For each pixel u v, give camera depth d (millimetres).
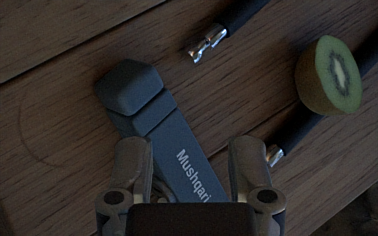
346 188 621
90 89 448
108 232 229
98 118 456
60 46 430
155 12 466
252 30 519
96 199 238
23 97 422
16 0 408
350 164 618
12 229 437
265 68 535
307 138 578
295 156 574
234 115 526
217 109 515
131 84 429
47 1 419
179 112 453
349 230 1635
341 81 531
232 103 522
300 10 544
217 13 497
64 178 450
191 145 465
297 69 533
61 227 457
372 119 623
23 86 421
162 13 469
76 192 458
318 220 608
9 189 429
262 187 243
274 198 236
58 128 441
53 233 454
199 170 473
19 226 438
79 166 455
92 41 444
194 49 475
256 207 234
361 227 1630
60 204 453
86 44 441
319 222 609
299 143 574
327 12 562
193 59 475
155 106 441
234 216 177
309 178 590
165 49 476
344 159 612
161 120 448
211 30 482
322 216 610
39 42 421
